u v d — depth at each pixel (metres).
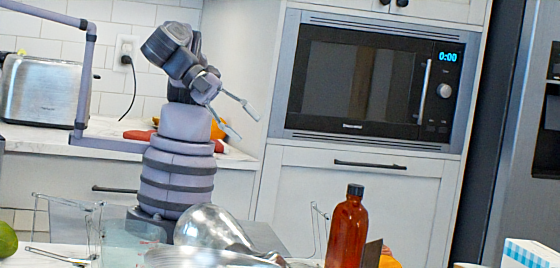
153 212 3.134
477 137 4.346
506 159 4.186
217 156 4.099
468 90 4.316
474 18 4.277
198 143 3.112
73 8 4.531
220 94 4.457
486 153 4.292
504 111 4.217
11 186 3.946
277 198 4.201
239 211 4.164
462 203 4.398
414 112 4.274
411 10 4.209
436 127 4.306
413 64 4.244
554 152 4.323
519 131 4.153
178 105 3.132
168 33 2.488
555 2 4.109
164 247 2.347
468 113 4.331
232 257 2.377
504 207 4.187
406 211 4.340
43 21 4.510
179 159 3.100
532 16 4.112
